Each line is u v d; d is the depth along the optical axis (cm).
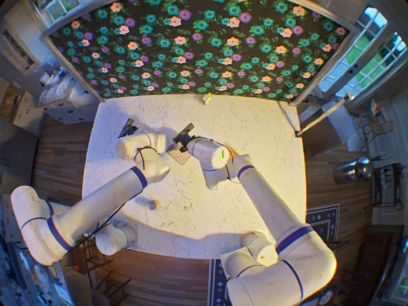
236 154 109.2
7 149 114.9
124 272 163.2
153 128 119.4
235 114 122.4
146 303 149.7
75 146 209.5
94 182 108.2
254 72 95.8
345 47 48.9
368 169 127.3
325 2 48.0
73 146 209.5
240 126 119.9
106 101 126.9
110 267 163.6
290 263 26.3
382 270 72.4
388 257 73.8
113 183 48.1
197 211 104.5
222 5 49.5
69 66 72.6
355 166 148.1
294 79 95.7
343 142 122.3
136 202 105.4
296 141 117.3
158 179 62.0
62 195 188.1
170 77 105.5
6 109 118.3
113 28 56.7
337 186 194.1
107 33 59.1
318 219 182.0
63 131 217.0
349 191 191.1
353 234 170.3
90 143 116.5
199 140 71.2
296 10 43.5
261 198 49.7
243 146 116.0
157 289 158.5
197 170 111.5
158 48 77.6
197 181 109.6
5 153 109.4
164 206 105.1
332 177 197.9
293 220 37.4
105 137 117.8
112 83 106.4
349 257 158.4
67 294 71.2
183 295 157.1
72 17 36.4
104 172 110.4
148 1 45.1
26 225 20.8
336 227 176.6
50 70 134.2
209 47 78.2
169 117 121.6
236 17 56.2
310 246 27.4
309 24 48.7
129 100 126.3
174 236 99.9
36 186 188.5
